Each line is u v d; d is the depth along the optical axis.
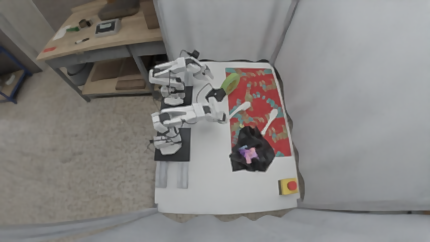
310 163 0.595
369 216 0.252
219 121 0.597
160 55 1.592
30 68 2.039
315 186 0.567
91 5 1.322
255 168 0.684
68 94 1.862
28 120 1.693
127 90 1.603
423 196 0.159
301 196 1.274
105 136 1.577
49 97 1.861
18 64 1.811
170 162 0.722
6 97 1.646
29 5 1.549
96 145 1.531
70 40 1.066
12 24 1.355
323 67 0.501
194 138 0.772
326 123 0.501
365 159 0.328
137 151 1.505
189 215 1.245
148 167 1.435
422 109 0.175
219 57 0.962
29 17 1.613
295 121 0.768
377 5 0.238
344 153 0.406
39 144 1.527
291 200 0.627
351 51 0.367
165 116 0.488
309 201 0.573
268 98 0.864
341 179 0.423
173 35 0.819
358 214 0.291
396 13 0.201
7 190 1.223
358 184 0.348
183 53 0.965
